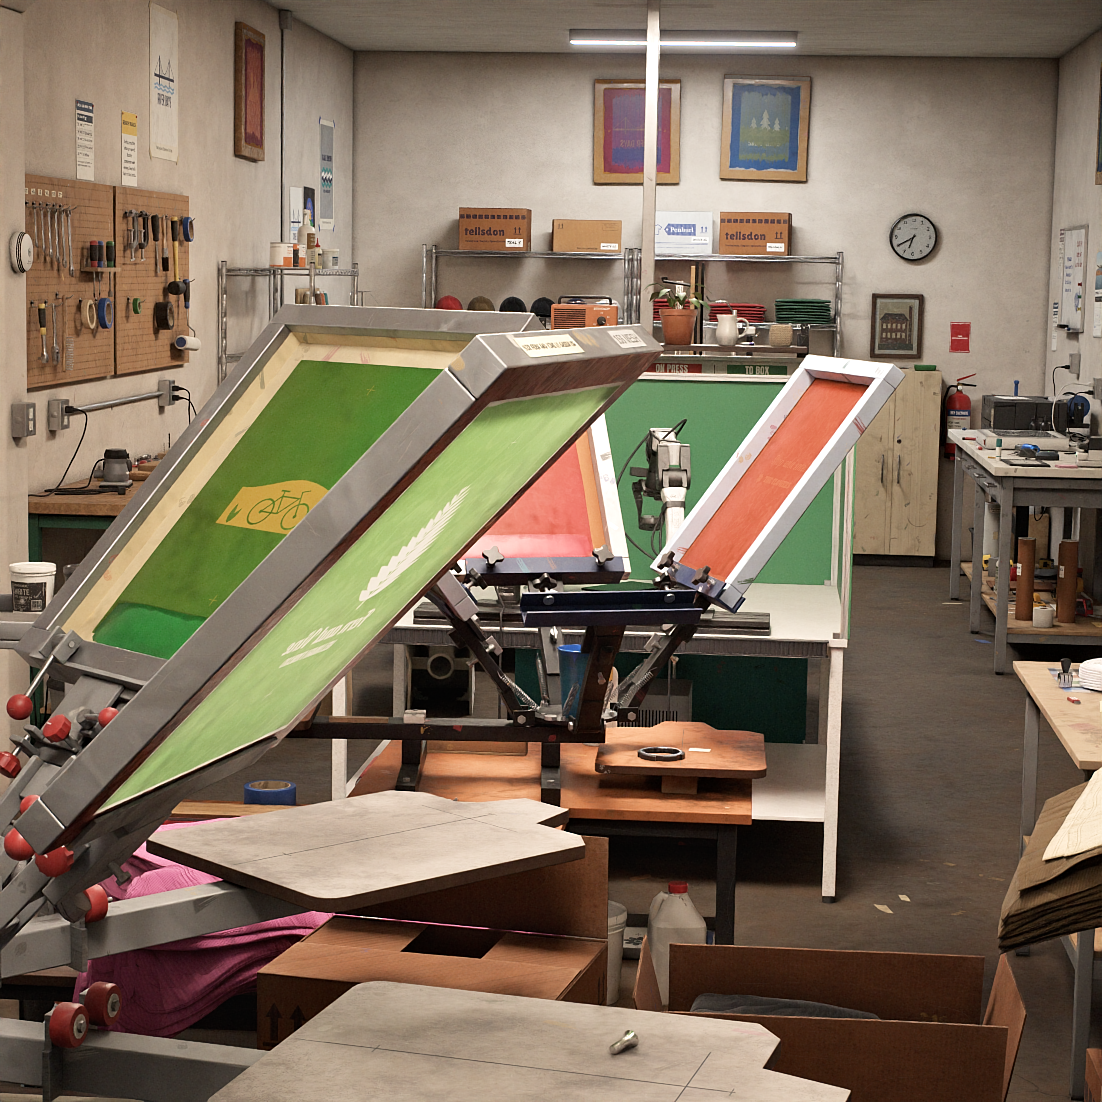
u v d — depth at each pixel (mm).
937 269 13722
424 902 3465
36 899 2291
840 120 13665
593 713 4754
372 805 3221
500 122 13842
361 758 8015
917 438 13446
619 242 13526
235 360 10946
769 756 7069
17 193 7184
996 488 10077
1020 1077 4938
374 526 1944
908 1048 3531
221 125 10523
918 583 12848
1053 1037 5202
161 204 9404
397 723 4866
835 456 4794
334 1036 2253
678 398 7219
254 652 1995
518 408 1998
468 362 1845
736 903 6259
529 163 13856
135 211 8889
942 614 11686
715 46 13206
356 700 9083
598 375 2154
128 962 3578
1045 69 13527
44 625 2927
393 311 2983
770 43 12349
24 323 7290
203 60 10148
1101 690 5373
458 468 2013
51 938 2689
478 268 13960
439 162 13903
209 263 10369
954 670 10029
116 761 1979
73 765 1992
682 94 13727
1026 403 11398
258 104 11119
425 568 2298
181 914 2811
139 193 9065
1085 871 3627
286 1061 2179
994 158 13614
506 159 13865
